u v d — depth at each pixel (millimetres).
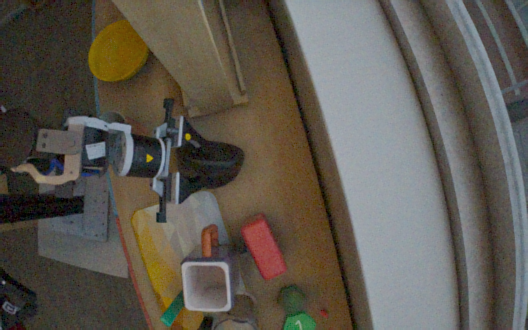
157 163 335
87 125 265
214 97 415
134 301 1222
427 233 314
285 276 471
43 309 1196
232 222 477
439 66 309
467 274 289
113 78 469
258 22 508
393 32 336
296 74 488
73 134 244
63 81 1307
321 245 476
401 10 315
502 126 256
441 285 309
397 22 320
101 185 789
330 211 504
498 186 268
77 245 781
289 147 489
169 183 365
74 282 1220
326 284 471
